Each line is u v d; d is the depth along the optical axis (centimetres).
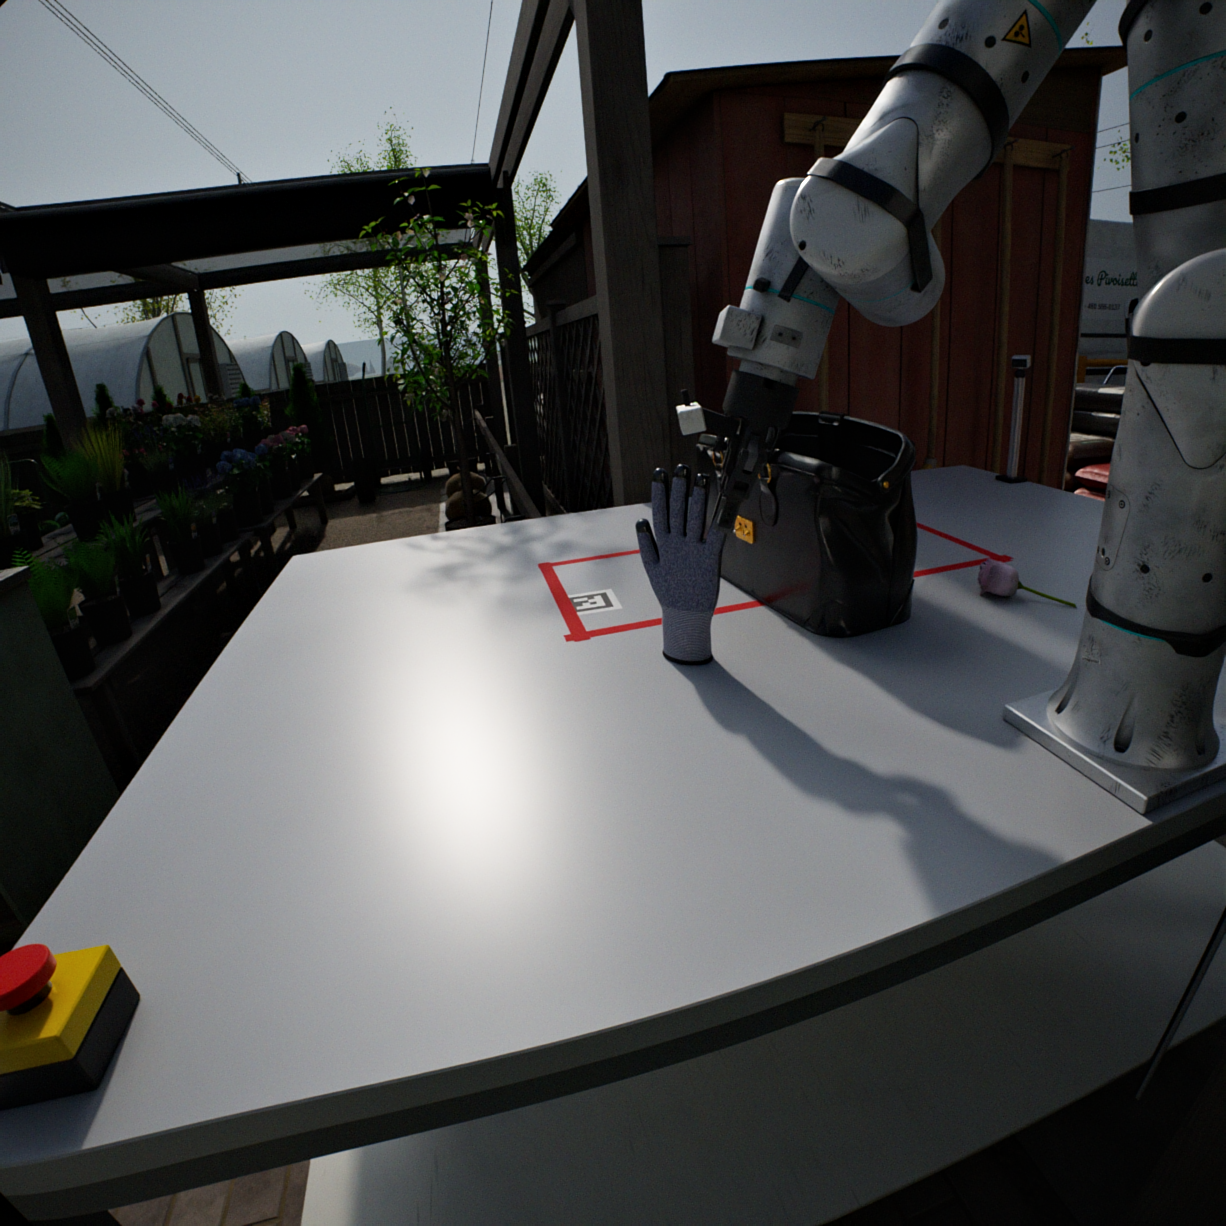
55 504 600.2
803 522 83.4
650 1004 38.4
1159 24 41.1
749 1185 76.5
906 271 49.9
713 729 67.6
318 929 44.9
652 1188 77.0
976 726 63.5
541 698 76.2
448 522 416.4
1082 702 56.0
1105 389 352.8
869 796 55.4
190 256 351.1
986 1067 87.5
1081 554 108.2
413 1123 37.1
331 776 63.4
